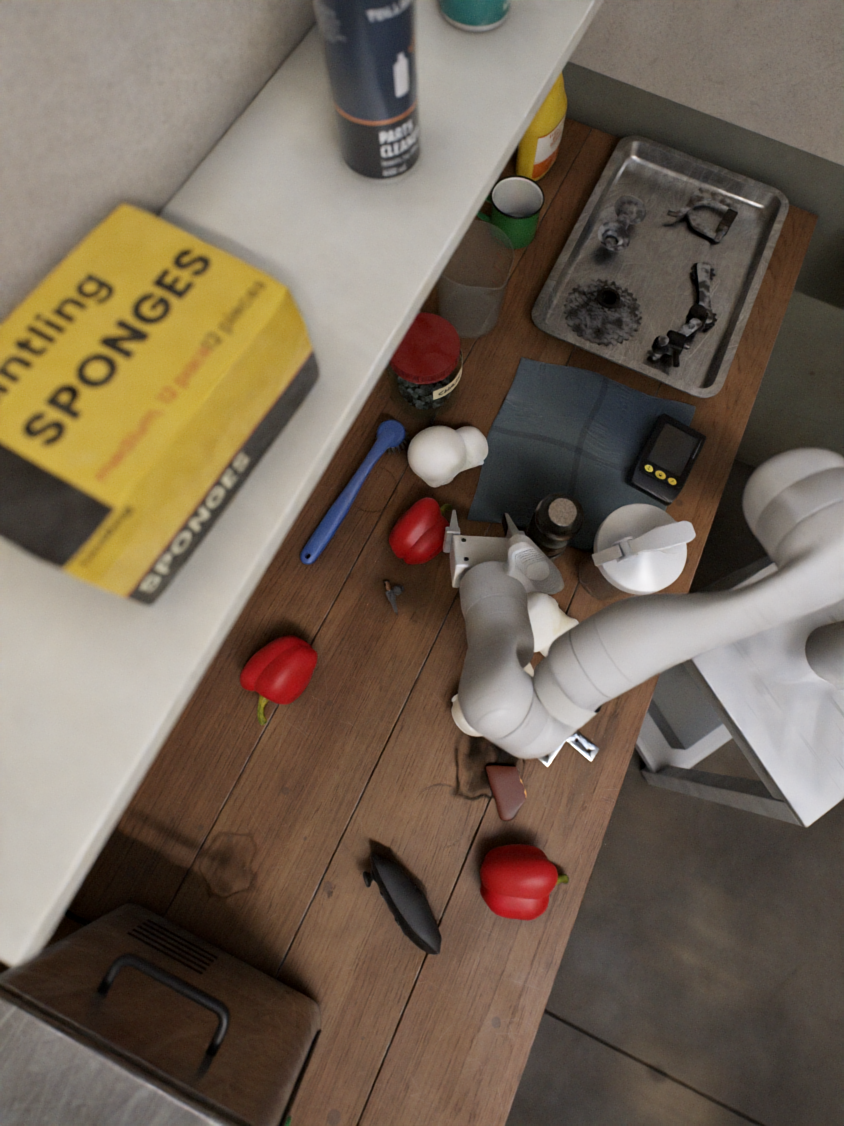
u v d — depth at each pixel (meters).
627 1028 1.505
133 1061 0.510
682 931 1.577
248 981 0.702
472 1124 0.717
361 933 0.770
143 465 0.321
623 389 1.037
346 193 0.510
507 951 0.773
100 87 0.404
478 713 0.570
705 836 1.650
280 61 0.552
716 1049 1.502
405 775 0.830
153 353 0.342
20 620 0.388
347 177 0.515
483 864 0.766
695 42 1.025
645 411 1.024
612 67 1.115
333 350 0.462
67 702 0.374
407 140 0.489
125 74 0.417
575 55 1.124
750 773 1.707
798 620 1.050
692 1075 1.482
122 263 0.359
